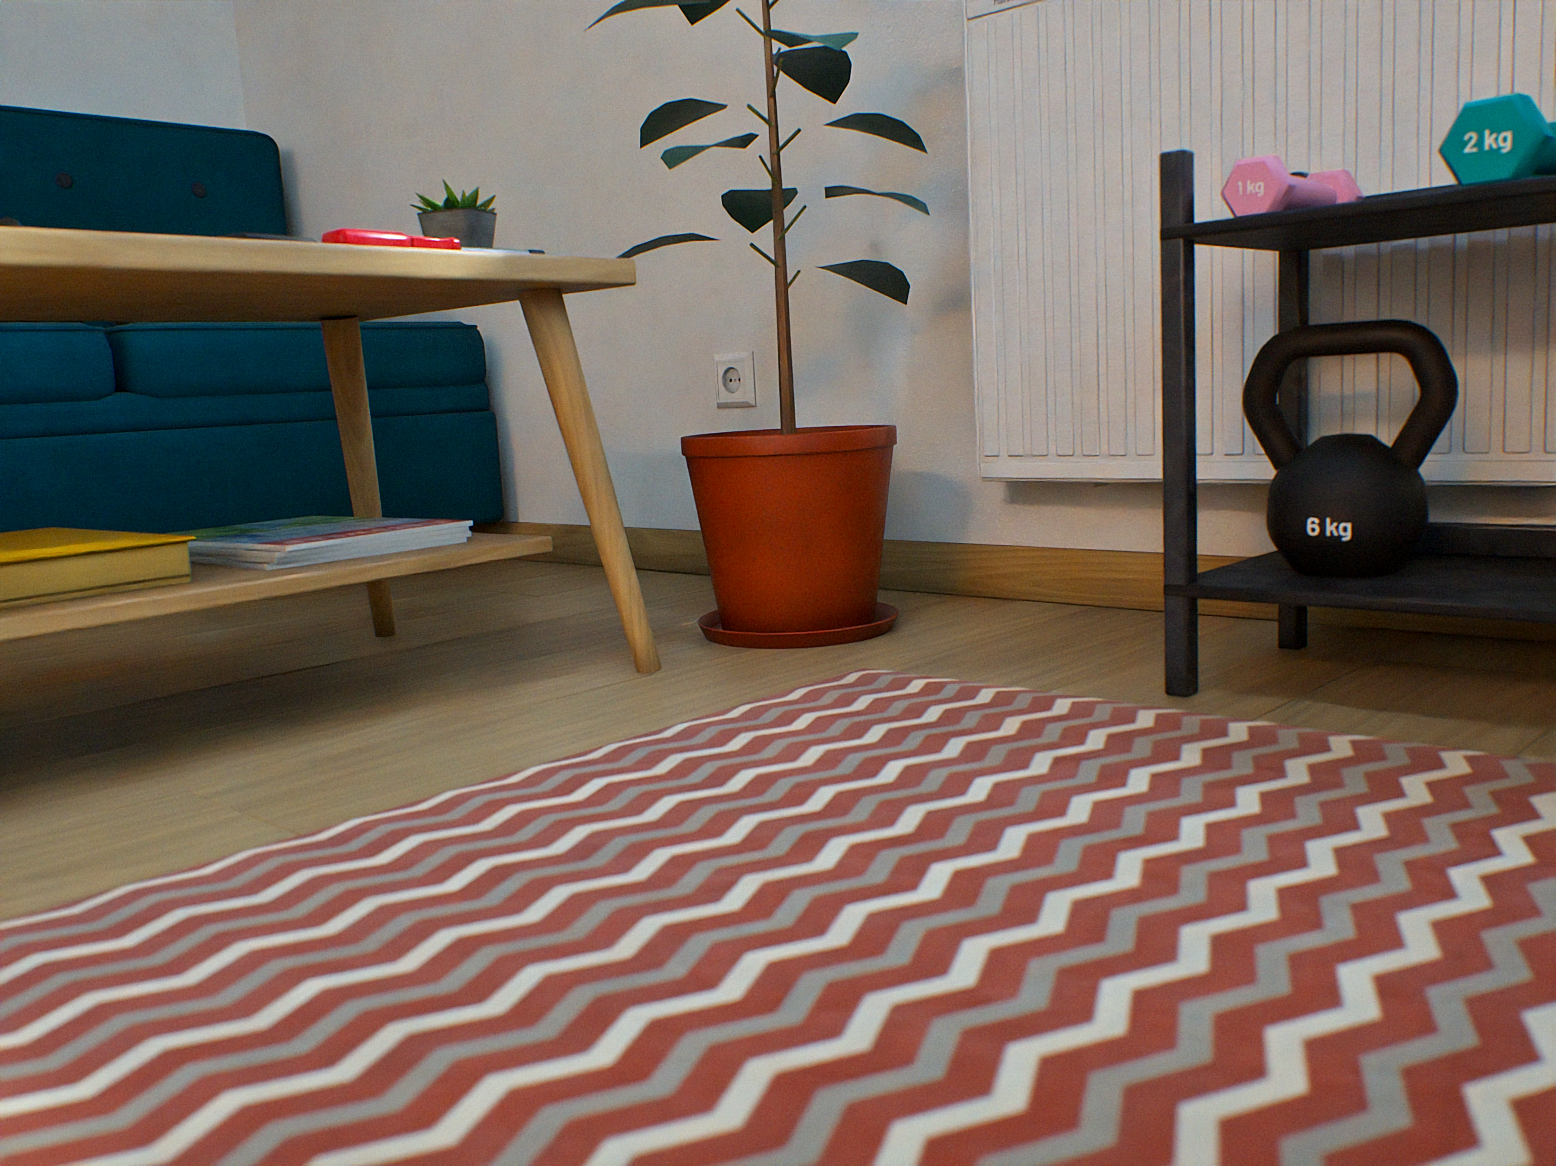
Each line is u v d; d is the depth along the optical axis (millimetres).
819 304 1891
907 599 1777
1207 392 1408
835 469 1457
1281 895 715
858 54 1783
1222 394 1400
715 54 1960
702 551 2115
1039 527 1693
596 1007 626
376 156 2610
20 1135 541
